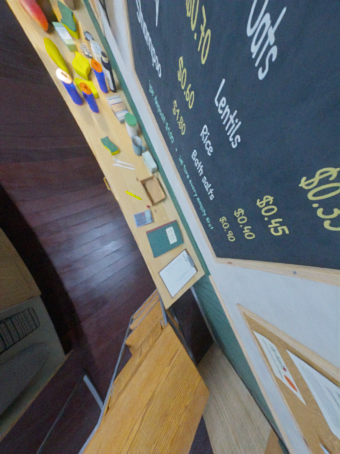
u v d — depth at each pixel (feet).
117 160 3.046
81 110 2.976
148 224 3.065
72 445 4.350
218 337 5.069
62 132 5.427
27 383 3.680
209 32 1.106
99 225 5.268
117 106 3.166
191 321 5.979
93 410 4.524
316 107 0.770
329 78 0.725
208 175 1.676
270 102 0.902
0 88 5.119
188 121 1.630
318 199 0.882
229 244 1.875
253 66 0.925
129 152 3.195
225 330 3.853
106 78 3.123
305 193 0.917
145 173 3.255
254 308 2.070
